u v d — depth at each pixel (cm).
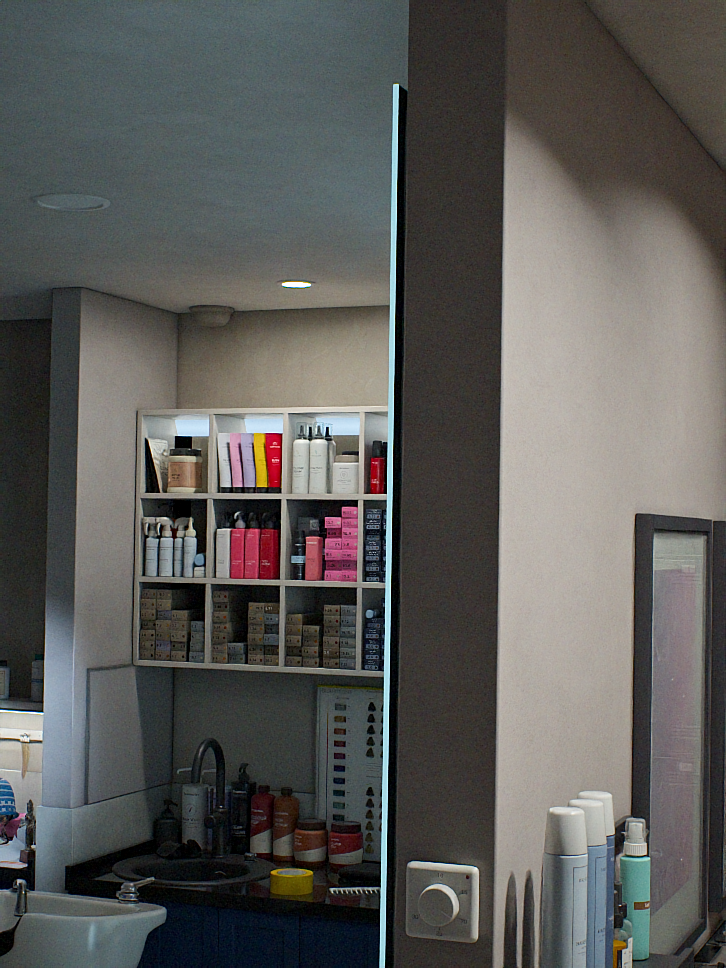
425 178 193.8
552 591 209.2
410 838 191.7
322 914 450.2
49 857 485.9
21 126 297.9
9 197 361.1
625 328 246.2
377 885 474.6
